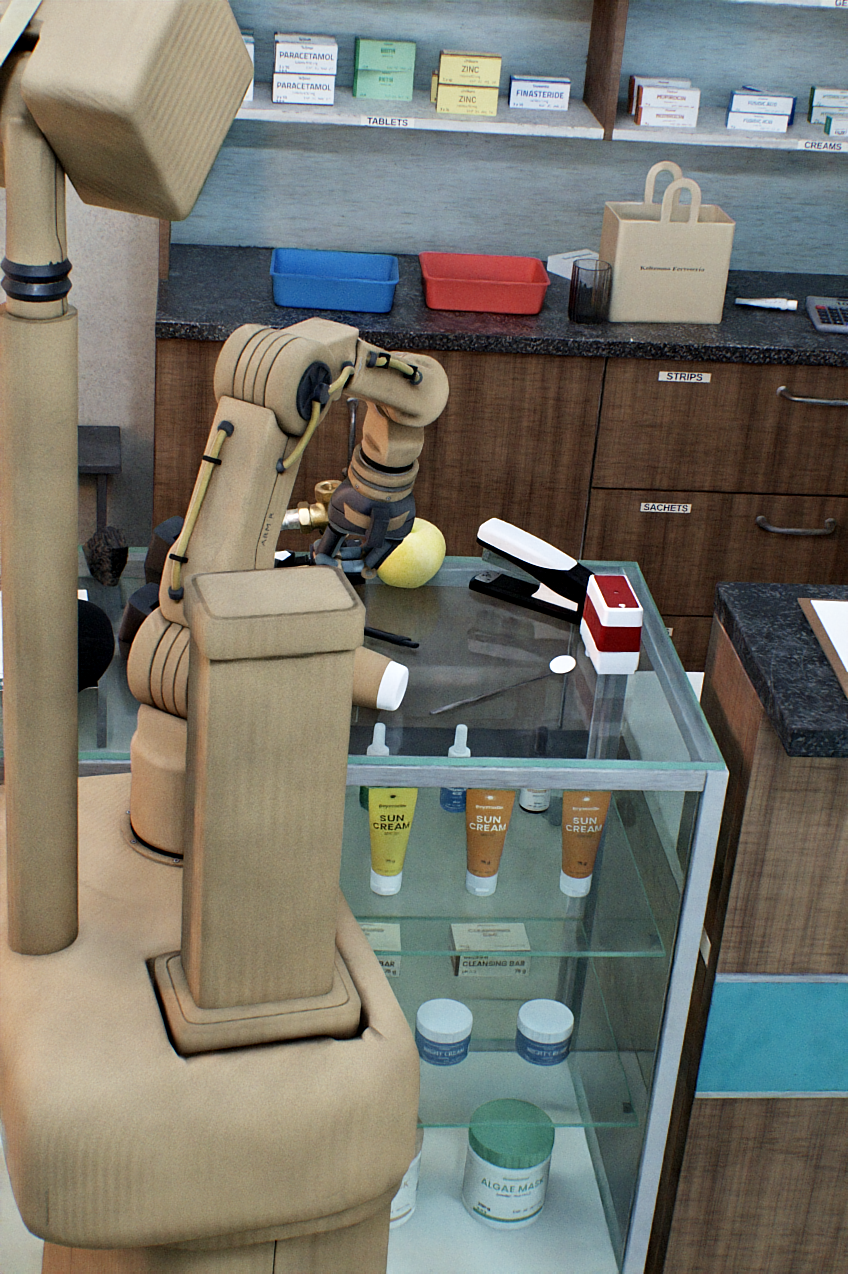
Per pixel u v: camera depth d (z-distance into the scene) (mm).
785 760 1896
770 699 1841
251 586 1319
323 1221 1456
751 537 3596
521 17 3551
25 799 1417
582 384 3430
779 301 3588
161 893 1556
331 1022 1433
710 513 3566
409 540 2138
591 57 3557
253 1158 1391
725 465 3525
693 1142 2106
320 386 1520
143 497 3924
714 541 3592
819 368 3458
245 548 1529
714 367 3438
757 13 3586
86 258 3695
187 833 1403
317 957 1427
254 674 1304
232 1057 1398
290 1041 1420
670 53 3605
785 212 3761
